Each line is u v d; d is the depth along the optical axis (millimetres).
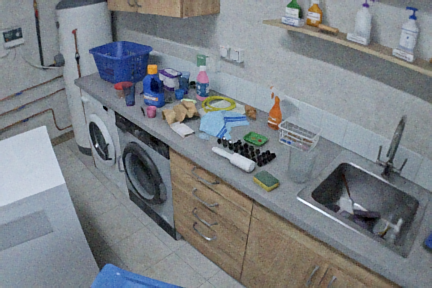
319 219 1107
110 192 2547
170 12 1643
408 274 849
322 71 1478
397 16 1068
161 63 2414
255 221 1378
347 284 1095
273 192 1239
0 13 2105
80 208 2359
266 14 1572
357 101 1397
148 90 1816
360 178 1395
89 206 2387
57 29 2355
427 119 1142
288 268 1335
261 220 1345
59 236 1315
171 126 1646
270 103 1796
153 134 1658
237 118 1739
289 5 1360
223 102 1941
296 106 1670
